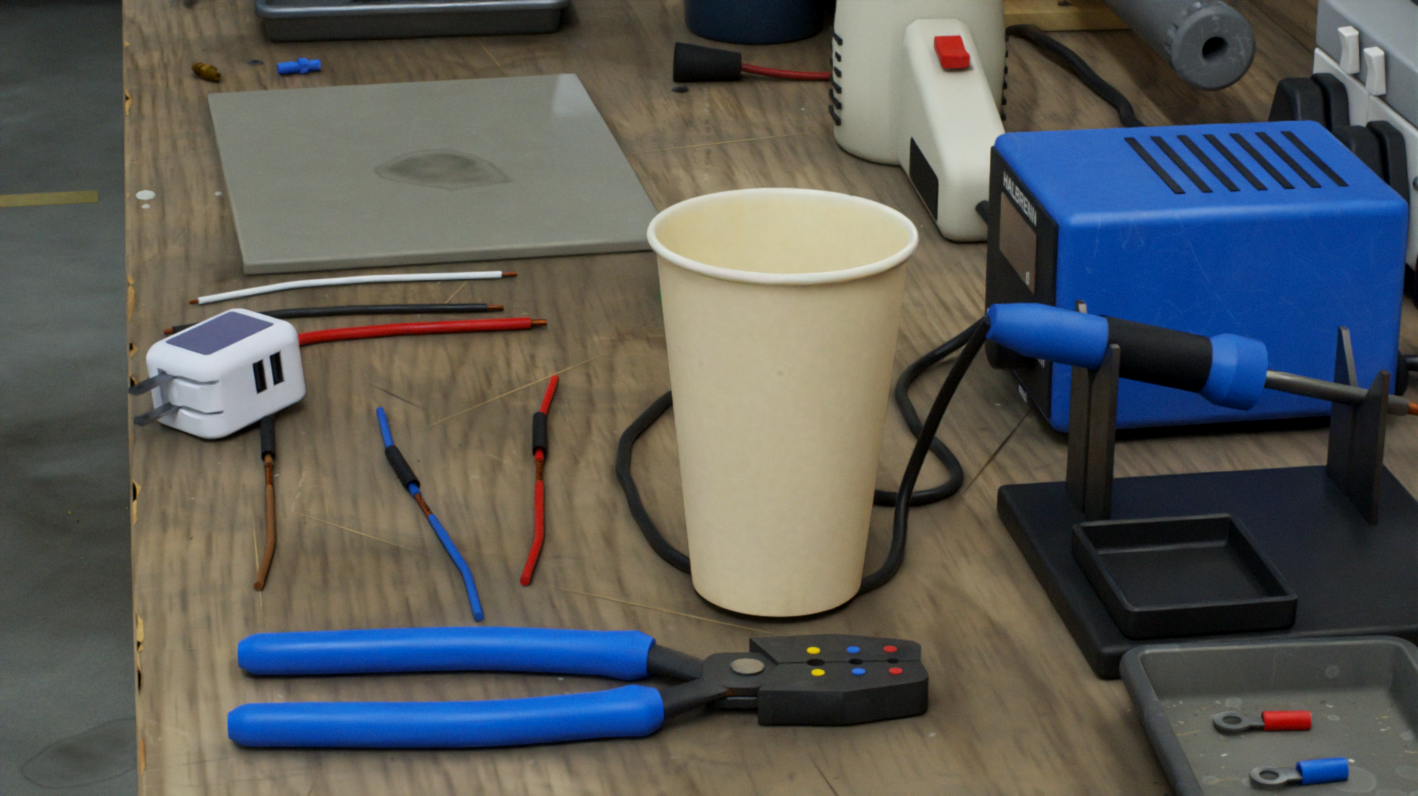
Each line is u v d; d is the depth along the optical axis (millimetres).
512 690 1092
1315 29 1789
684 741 1060
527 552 1192
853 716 1068
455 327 1390
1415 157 1407
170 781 1031
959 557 1191
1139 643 1101
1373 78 1435
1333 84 1484
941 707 1083
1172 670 1075
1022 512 1198
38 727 2991
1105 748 1058
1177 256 1258
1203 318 1269
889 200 1558
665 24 1835
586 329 1398
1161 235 1254
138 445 1279
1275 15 1852
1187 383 1174
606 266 1470
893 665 1081
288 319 1406
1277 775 1026
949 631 1135
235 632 1129
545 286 1446
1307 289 1272
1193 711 1073
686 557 1177
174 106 1688
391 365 1358
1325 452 1283
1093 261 1253
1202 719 1068
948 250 1494
